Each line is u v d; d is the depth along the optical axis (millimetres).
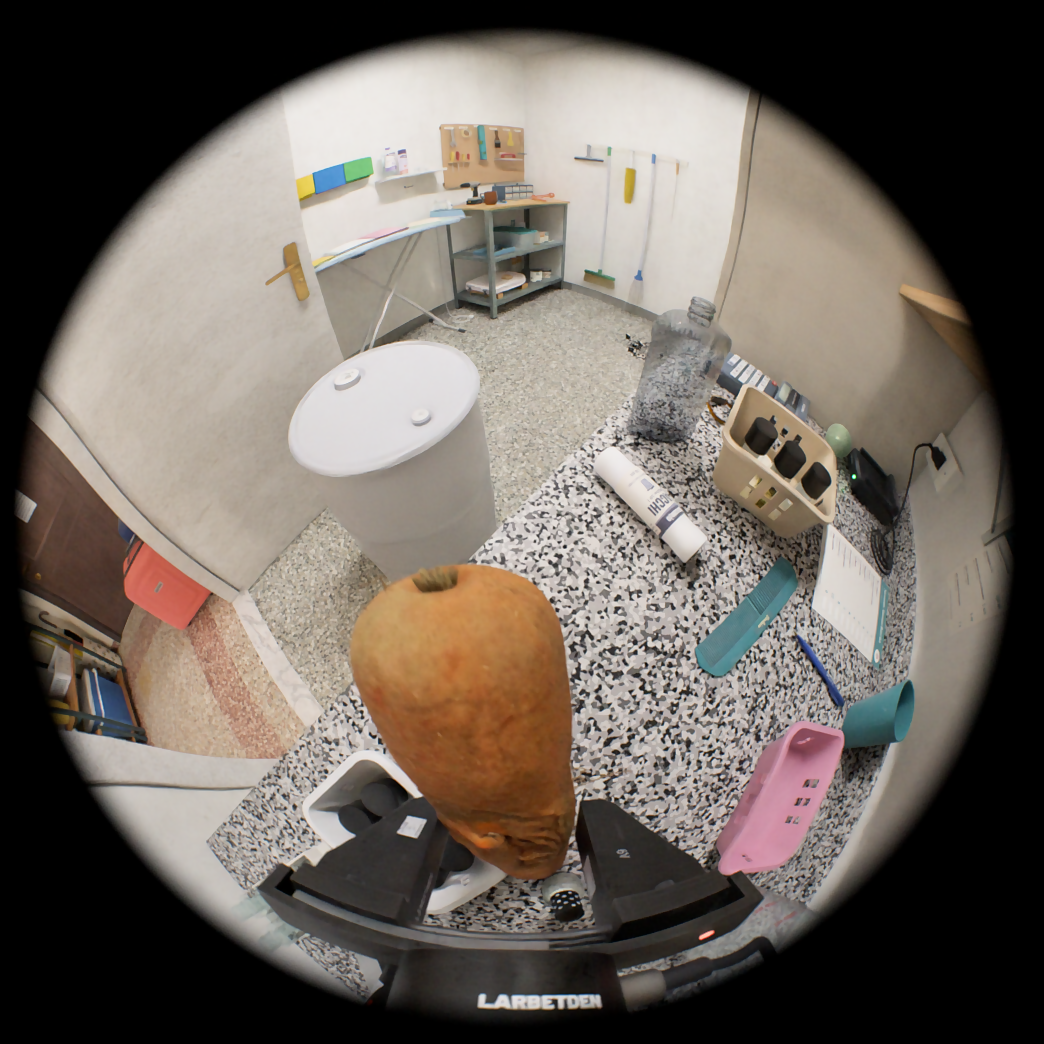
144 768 108
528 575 315
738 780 203
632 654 276
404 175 1048
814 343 349
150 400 465
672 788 212
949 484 138
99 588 729
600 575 313
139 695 804
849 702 212
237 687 1005
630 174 1219
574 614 296
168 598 916
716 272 1574
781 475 312
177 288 325
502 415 1684
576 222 1913
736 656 264
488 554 326
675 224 1454
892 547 309
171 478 675
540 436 1608
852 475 362
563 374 1856
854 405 349
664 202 1337
